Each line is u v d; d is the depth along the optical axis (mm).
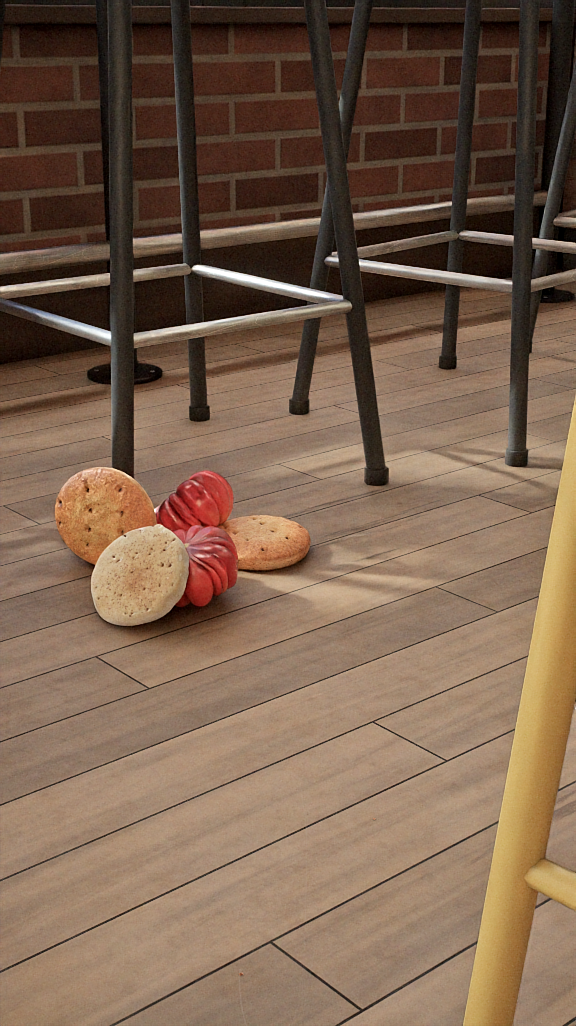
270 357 2351
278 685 1200
